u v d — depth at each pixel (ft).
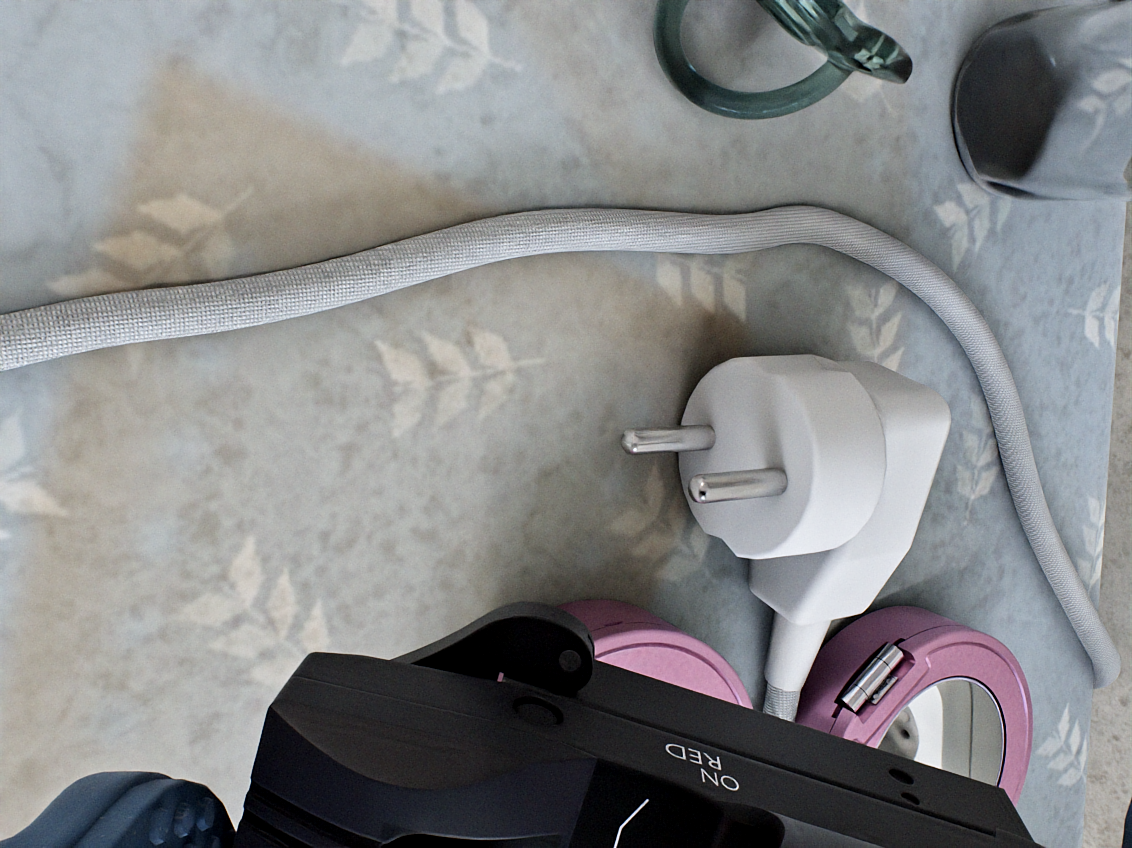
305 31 0.526
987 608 0.879
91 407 0.506
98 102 0.486
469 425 0.609
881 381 0.661
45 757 0.522
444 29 0.562
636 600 0.692
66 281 0.491
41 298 0.487
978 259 0.802
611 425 0.659
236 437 0.543
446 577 0.618
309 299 0.527
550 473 0.642
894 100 0.732
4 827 0.518
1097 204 0.862
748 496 0.592
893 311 0.766
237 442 0.544
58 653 0.517
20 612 0.506
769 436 0.614
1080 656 0.959
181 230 0.513
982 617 0.878
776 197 0.694
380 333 0.573
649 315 0.659
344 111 0.543
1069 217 0.847
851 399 0.614
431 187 0.573
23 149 0.474
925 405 0.651
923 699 0.749
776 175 0.691
